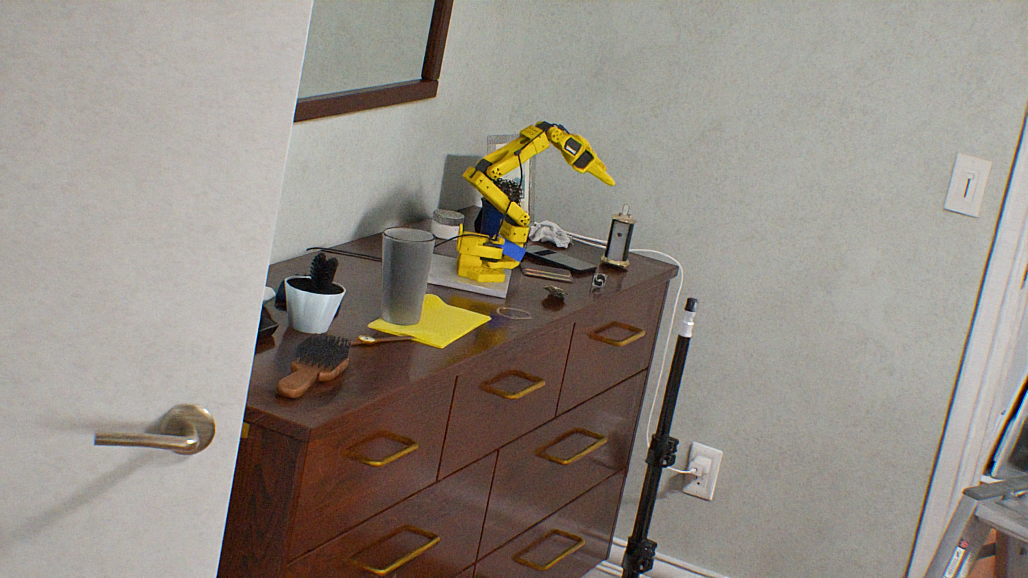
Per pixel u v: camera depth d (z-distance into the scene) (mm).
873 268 4298
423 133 4217
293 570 3082
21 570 2482
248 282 2445
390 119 4066
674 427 4540
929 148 4210
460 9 4209
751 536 4506
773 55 4314
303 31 2372
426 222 4257
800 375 4401
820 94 4286
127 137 2358
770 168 4356
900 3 4187
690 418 4521
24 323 2393
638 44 4433
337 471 3123
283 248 3821
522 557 3980
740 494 4501
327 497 3117
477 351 3477
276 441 3005
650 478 2690
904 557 4369
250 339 2467
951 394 4272
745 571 4525
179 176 2387
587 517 4270
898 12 4192
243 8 2347
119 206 2380
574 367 3942
